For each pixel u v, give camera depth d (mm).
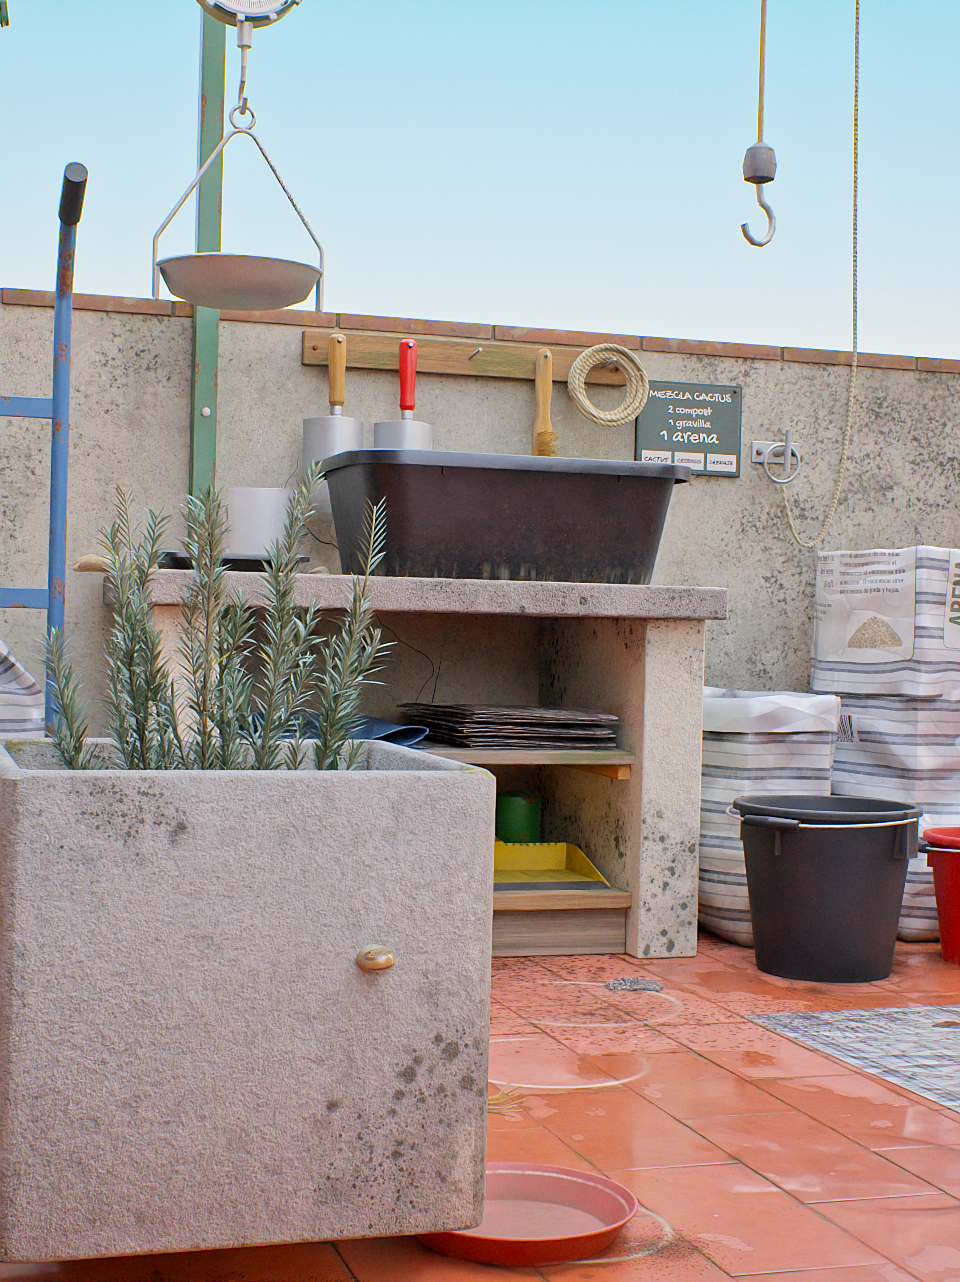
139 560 1513
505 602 2769
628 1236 1570
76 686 1451
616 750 2936
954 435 3611
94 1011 1288
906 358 3573
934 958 2962
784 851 2735
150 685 1389
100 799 1287
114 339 3135
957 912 2891
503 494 2824
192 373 3160
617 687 2992
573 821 3174
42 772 1279
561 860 3144
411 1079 1356
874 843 2713
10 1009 1273
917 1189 1726
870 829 2707
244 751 1501
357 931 1342
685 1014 2483
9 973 1273
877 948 2748
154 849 1298
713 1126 1925
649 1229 1584
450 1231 1371
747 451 3481
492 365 3311
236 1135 1318
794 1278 1480
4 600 2720
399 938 1351
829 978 2733
